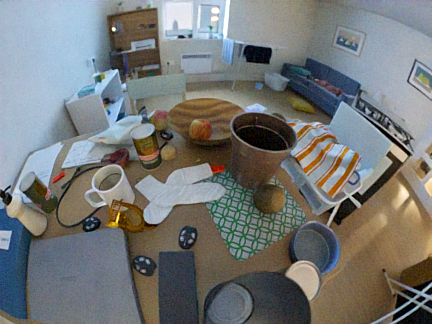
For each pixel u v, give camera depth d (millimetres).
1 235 178
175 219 363
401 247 827
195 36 2512
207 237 338
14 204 189
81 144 516
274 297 165
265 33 2592
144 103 2325
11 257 158
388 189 1373
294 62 3254
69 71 856
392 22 845
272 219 370
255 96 2701
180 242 316
